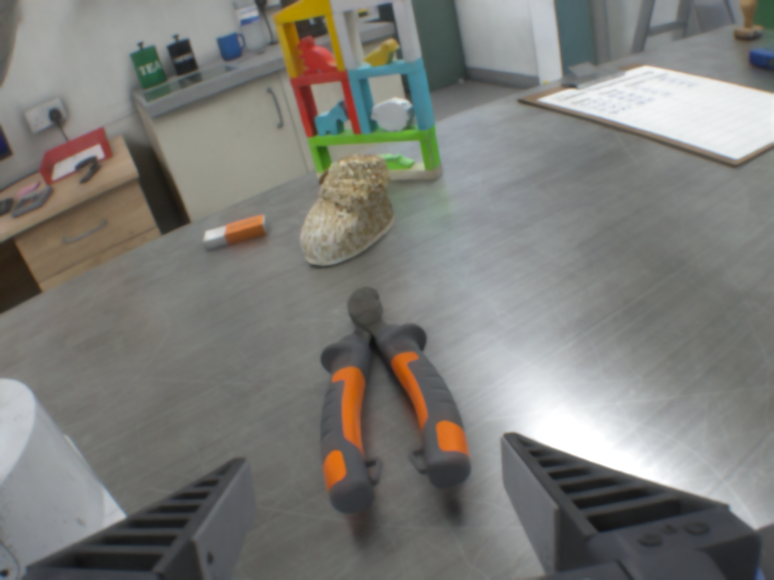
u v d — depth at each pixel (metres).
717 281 0.327
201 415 0.330
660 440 0.244
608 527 0.107
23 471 0.215
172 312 0.443
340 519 0.250
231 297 0.441
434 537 0.232
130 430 0.331
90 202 1.519
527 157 0.546
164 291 0.476
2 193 1.842
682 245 0.367
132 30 1.959
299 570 0.231
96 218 1.546
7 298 1.943
